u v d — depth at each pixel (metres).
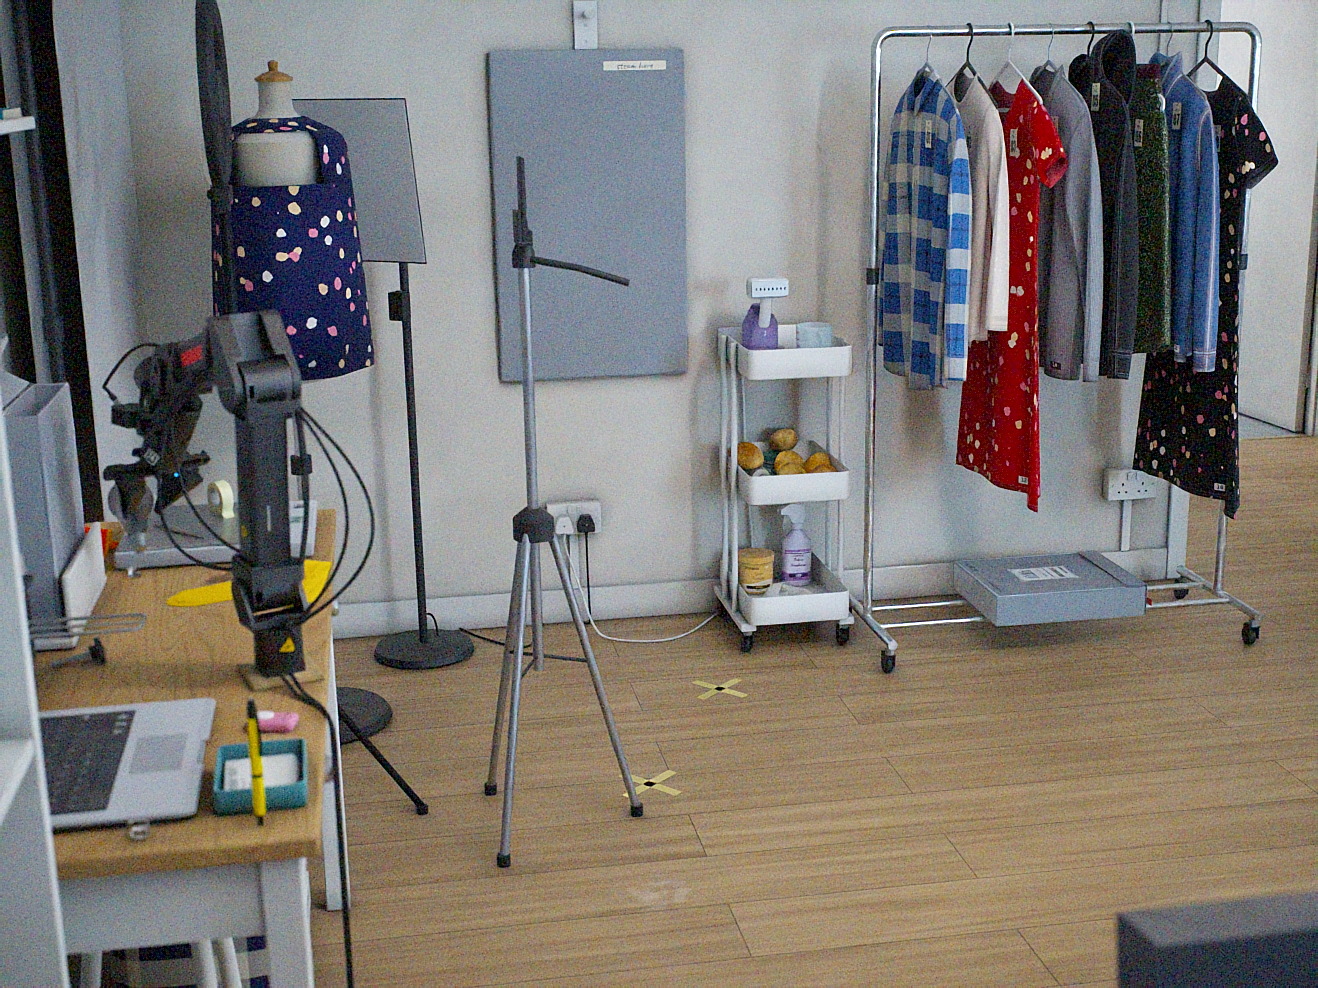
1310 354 6.760
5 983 1.562
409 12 4.116
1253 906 1.123
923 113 3.946
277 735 1.914
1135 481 4.722
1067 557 4.486
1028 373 4.010
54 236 3.429
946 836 3.267
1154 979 1.075
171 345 2.164
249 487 2.021
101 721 1.932
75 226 3.111
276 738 1.906
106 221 3.495
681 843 3.257
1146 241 3.991
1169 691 3.992
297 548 2.593
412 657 4.241
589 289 4.330
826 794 3.464
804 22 4.289
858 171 4.408
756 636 4.423
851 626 4.489
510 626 3.314
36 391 2.377
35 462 2.170
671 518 4.552
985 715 3.866
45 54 3.447
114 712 1.959
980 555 4.739
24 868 1.538
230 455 4.303
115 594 2.442
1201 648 4.277
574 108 4.212
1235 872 3.104
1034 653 4.262
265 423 2.004
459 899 3.053
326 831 2.979
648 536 4.553
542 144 4.220
